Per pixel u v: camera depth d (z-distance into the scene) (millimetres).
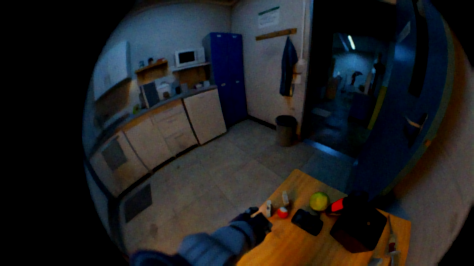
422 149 207
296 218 280
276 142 1796
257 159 1469
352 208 209
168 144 1144
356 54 4925
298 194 374
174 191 894
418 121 244
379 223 177
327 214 286
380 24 1382
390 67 1421
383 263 117
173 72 1121
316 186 401
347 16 1672
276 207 331
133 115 656
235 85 1874
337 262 171
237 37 1429
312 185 405
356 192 185
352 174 1145
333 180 1204
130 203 460
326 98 4424
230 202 944
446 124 160
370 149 850
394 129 468
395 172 321
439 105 125
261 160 1458
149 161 913
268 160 1464
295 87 1450
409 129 305
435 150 220
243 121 2385
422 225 127
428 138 183
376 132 836
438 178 156
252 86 1946
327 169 1348
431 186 182
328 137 1962
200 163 1320
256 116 2279
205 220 740
